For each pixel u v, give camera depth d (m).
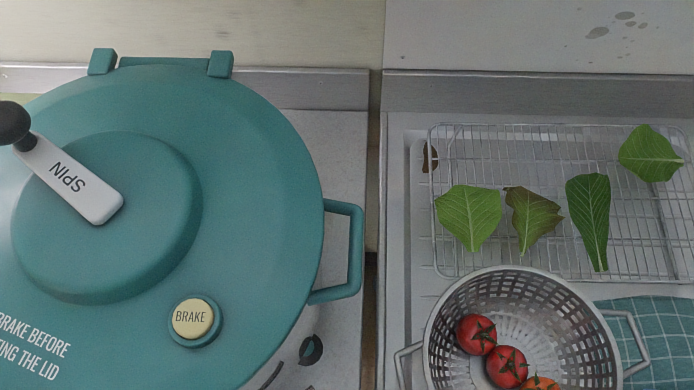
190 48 0.823
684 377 0.738
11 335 0.423
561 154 0.898
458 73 0.838
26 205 0.439
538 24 0.743
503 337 0.747
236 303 0.432
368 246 1.610
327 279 0.800
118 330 0.421
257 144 0.498
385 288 0.794
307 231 0.469
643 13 0.716
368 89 0.878
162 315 0.426
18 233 0.429
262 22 0.766
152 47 0.825
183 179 0.448
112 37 0.807
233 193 0.472
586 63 0.813
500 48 0.790
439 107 0.915
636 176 0.813
